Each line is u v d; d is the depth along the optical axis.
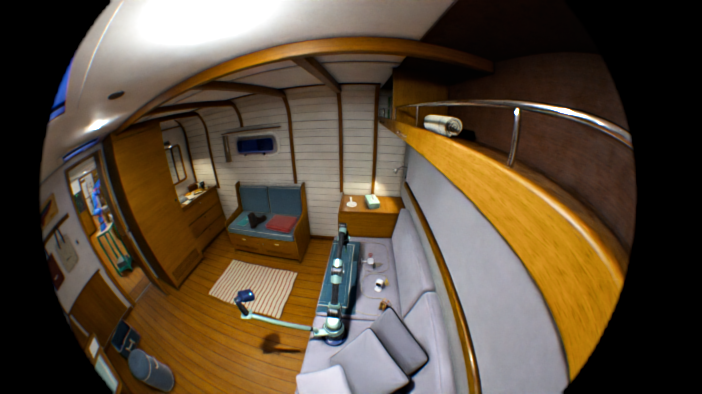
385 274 1.514
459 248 0.663
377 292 1.345
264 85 1.260
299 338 1.341
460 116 0.753
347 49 0.482
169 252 1.528
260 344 1.233
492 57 0.358
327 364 0.822
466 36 0.295
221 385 0.746
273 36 0.410
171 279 1.483
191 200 2.140
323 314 1.182
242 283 1.879
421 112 0.928
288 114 1.947
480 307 0.424
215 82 0.769
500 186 0.156
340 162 2.138
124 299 0.930
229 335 1.250
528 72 0.247
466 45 0.352
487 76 0.464
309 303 1.713
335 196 2.367
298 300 1.742
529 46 0.171
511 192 0.137
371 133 1.959
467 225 0.619
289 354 1.181
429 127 0.751
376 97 1.687
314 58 0.701
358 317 1.151
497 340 0.278
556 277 0.059
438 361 0.513
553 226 0.075
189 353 0.917
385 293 1.329
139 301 1.169
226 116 2.046
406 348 0.661
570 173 0.177
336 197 2.372
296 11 0.282
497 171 0.161
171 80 0.489
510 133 0.410
